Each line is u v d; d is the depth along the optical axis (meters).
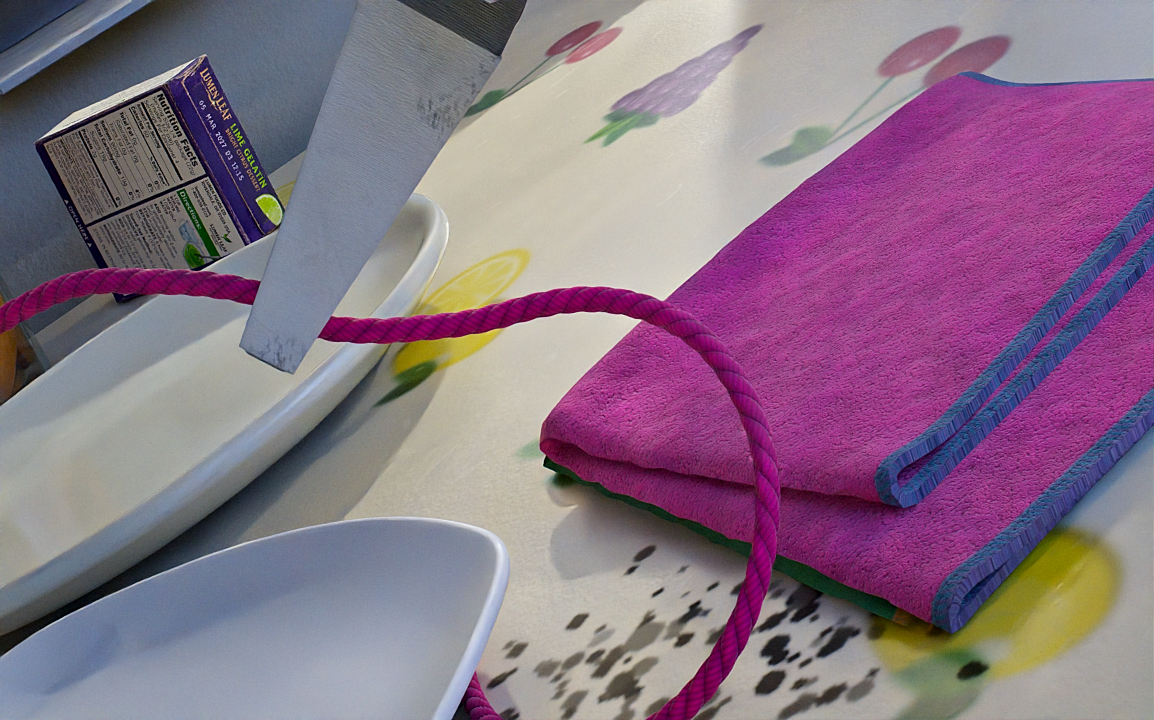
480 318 0.363
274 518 0.518
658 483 0.397
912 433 0.350
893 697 0.309
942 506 0.337
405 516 0.474
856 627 0.332
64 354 0.808
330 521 0.496
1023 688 0.294
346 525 0.442
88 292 0.362
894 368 0.377
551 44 0.853
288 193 0.860
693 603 0.366
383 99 0.330
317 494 0.517
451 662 0.368
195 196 0.793
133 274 0.361
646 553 0.393
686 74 0.697
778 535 0.355
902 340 0.386
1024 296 0.376
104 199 0.814
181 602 0.465
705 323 0.441
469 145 0.768
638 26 0.799
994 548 0.319
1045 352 0.360
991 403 0.353
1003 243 0.401
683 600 0.370
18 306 0.367
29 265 0.889
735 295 0.447
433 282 0.632
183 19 0.919
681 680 0.345
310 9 0.946
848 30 0.642
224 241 0.796
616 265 0.556
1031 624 0.307
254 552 0.459
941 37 0.587
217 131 0.791
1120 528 0.318
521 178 0.687
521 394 0.505
